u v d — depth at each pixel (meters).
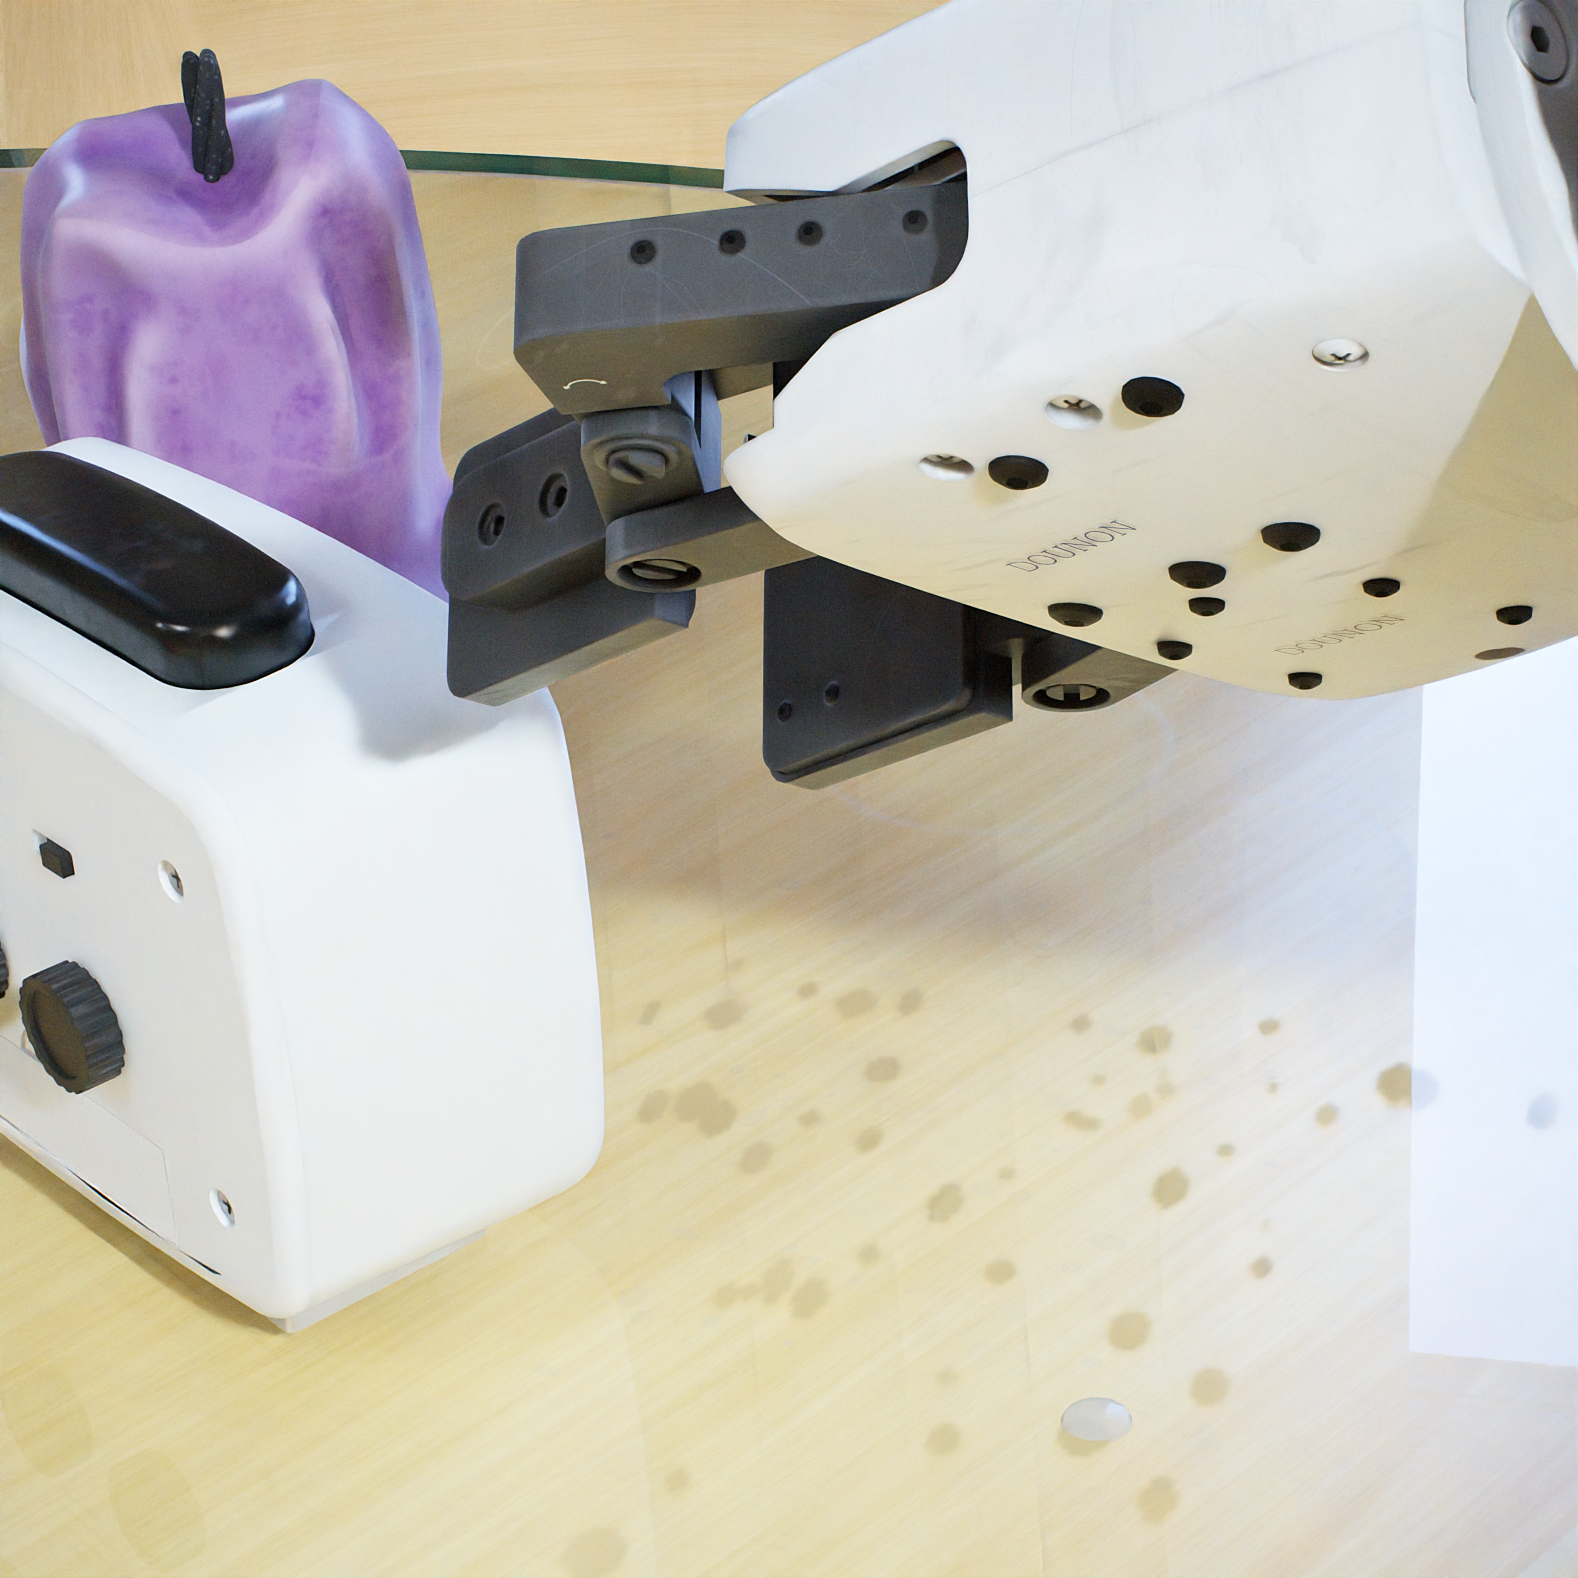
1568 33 0.365
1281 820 0.701
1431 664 0.456
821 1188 0.611
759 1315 0.584
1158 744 0.727
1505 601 0.431
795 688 0.515
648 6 1.131
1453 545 0.412
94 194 0.670
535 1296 0.591
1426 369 0.374
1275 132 0.367
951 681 0.492
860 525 0.418
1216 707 0.738
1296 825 0.699
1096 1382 0.565
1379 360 0.374
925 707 0.495
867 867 0.695
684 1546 0.540
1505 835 0.692
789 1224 0.603
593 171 1.146
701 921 0.682
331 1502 0.552
